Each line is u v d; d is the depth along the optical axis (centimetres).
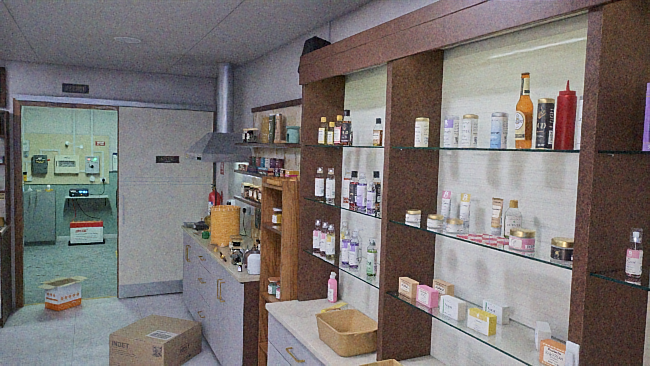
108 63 500.0
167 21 320.9
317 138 283.2
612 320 126.2
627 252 117.5
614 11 117.9
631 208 126.2
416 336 212.4
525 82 147.0
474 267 191.6
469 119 170.3
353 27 281.8
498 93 180.2
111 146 885.4
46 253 762.3
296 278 291.2
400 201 203.7
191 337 401.5
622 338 128.5
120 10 297.4
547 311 161.1
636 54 122.6
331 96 285.1
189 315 504.9
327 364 207.8
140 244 556.8
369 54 209.4
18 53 456.9
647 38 124.0
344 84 288.1
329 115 285.4
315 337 232.7
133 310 515.1
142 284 560.8
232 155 448.3
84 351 411.3
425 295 186.6
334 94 285.8
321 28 320.7
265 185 312.7
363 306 269.6
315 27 325.4
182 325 406.1
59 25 340.8
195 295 459.0
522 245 145.3
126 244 550.4
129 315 499.9
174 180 567.7
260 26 327.0
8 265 489.6
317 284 290.1
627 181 124.7
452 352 203.4
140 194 552.9
